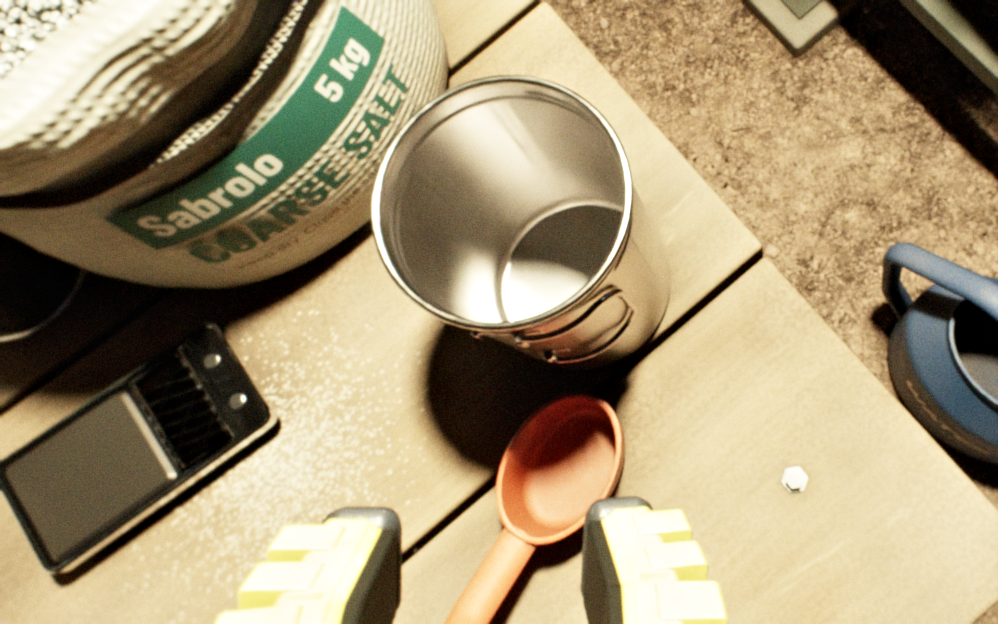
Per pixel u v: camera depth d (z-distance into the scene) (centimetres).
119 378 48.9
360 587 15.0
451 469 45.9
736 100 123.7
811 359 45.0
